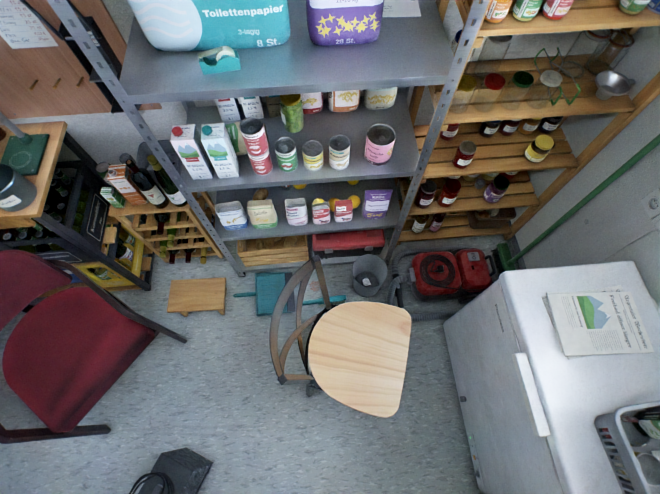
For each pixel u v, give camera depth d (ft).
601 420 3.422
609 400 3.617
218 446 5.889
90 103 4.635
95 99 4.586
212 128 3.807
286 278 7.086
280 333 6.657
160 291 7.002
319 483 5.672
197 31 3.087
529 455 3.985
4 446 5.896
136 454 5.844
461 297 6.587
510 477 4.464
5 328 6.707
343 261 6.905
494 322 4.562
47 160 4.606
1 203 4.110
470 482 5.673
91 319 5.244
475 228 7.175
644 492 2.959
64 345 5.074
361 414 6.084
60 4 2.351
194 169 4.182
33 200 4.341
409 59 3.224
